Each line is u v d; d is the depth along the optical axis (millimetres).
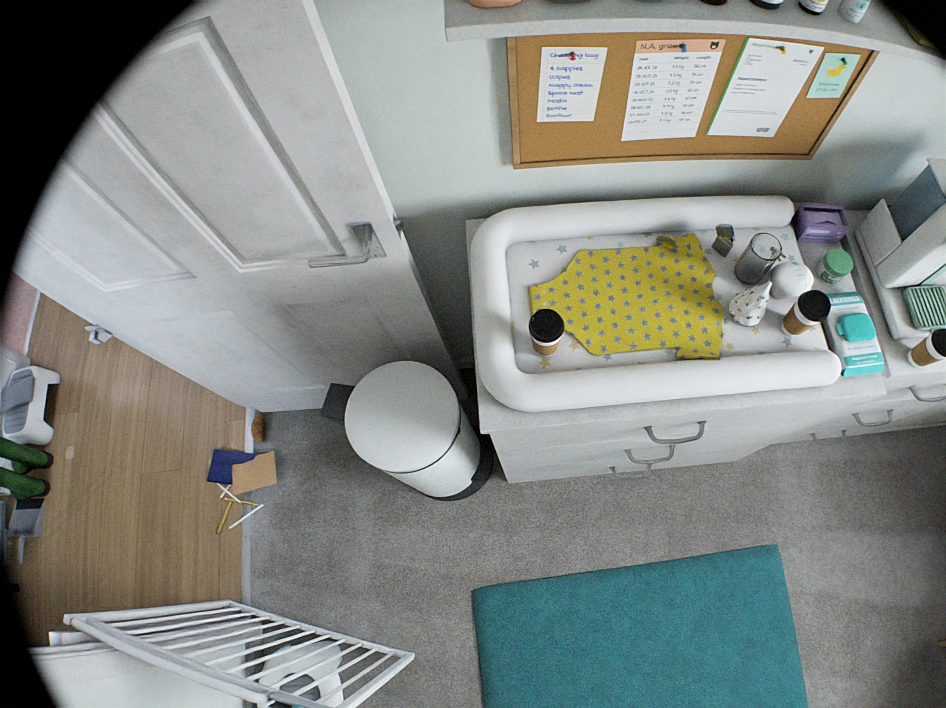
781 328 982
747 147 931
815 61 728
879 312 1062
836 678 1647
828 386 984
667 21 499
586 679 1642
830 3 520
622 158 940
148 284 962
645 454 1447
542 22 493
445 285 1361
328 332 1274
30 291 2026
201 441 1844
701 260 1011
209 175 705
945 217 828
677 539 1769
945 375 1103
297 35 507
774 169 1014
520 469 1485
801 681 1637
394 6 615
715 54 721
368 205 820
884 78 765
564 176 999
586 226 1004
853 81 766
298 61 542
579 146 905
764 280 1009
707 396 976
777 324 984
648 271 1005
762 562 1740
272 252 921
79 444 1835
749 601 1707
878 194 1103
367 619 1692
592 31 508
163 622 1285
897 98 809
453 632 1685
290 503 1789
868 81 777
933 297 1020
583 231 1013
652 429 1135
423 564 1741
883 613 1703
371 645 1623
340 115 633
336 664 1601
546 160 934
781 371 914
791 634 1678
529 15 494
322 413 1283
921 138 910
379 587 1720
